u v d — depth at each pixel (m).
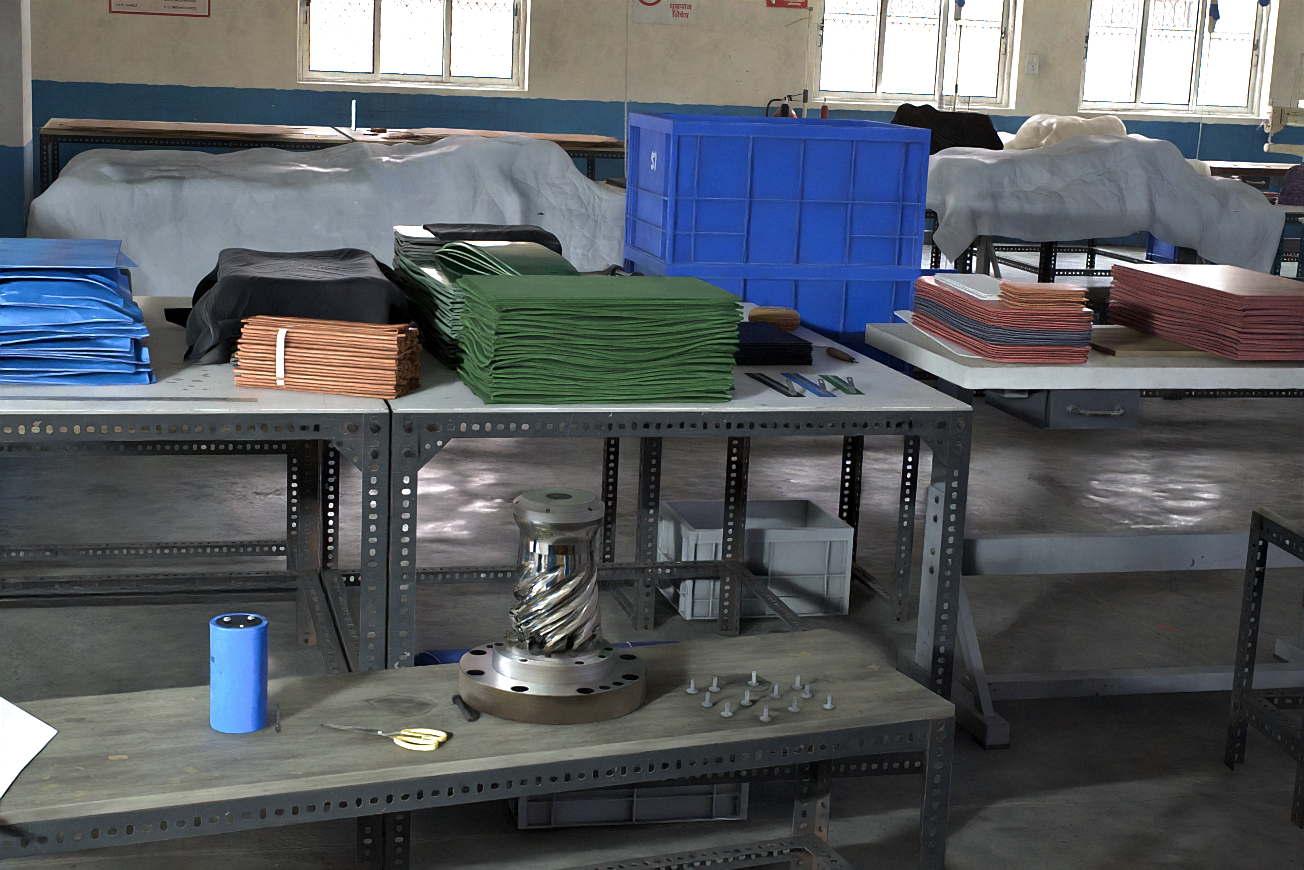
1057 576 5.067
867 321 4.432
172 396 2.955
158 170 6.574
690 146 4.247
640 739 2.450
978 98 13.827
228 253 3.513
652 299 3.035
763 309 3.870
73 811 2.173
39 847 2.166
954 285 3.922
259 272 3.312
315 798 2.287
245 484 5.674
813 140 4.312
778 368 3.458
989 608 4.747
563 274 3.355
